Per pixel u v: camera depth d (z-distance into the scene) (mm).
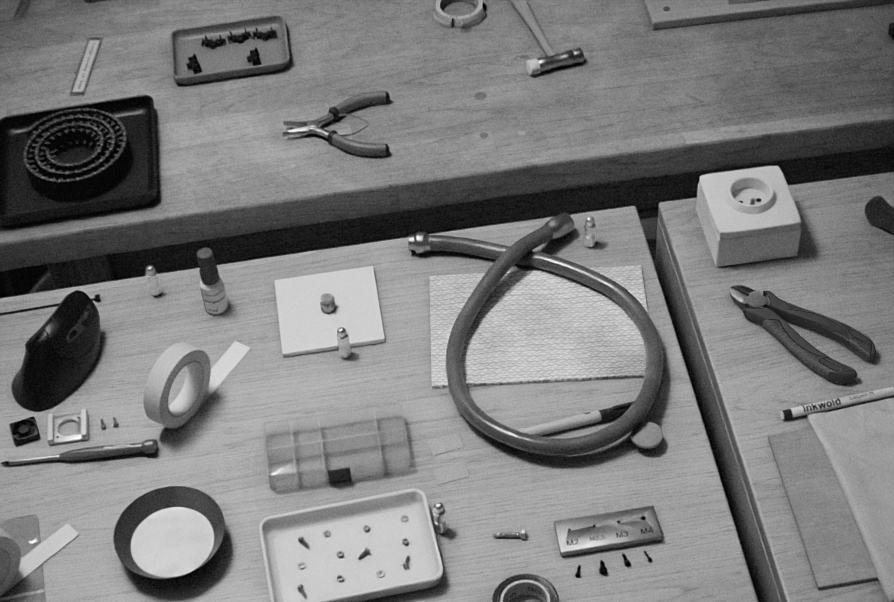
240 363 1616
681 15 1832
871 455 1511
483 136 1733
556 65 1789
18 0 1917
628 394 1576
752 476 1511
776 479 1508
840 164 1852
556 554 1466
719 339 1615
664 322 1631
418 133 1739
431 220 1818
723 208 1655
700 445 1535
